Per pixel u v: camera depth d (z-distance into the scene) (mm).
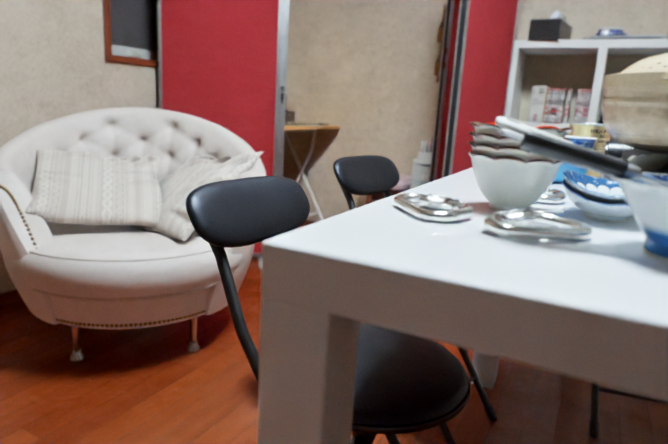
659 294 356
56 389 1428
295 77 3344
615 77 766
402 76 3010
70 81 2072
